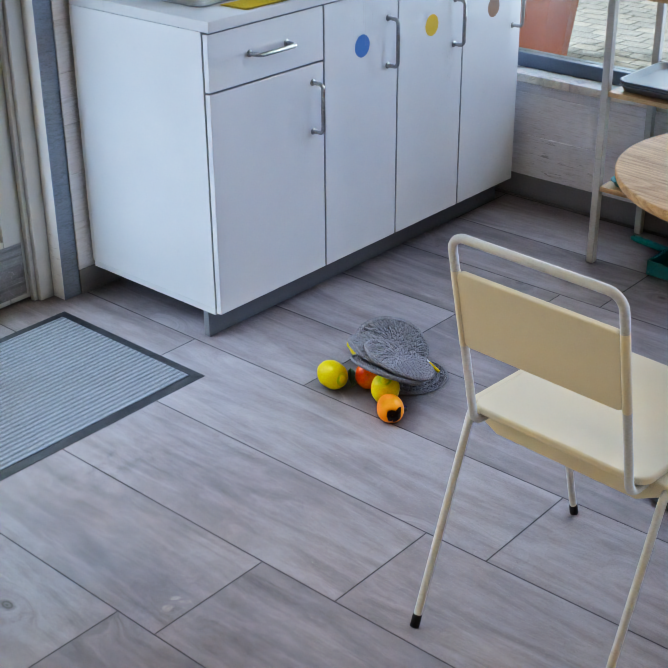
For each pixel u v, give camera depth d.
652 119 3.966
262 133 3.340
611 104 4.104
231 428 3.075
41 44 3.393
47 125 3.492
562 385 2.009
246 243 3.423
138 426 3.086
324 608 2.465
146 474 2.896
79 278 3.753
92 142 3.544
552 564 2.582
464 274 2.043
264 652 2.352
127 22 3.258
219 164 3.250
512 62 4.168
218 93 3.171
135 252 3.591
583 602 2.472
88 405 3.170
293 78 3.368
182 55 3.160
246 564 2.593
